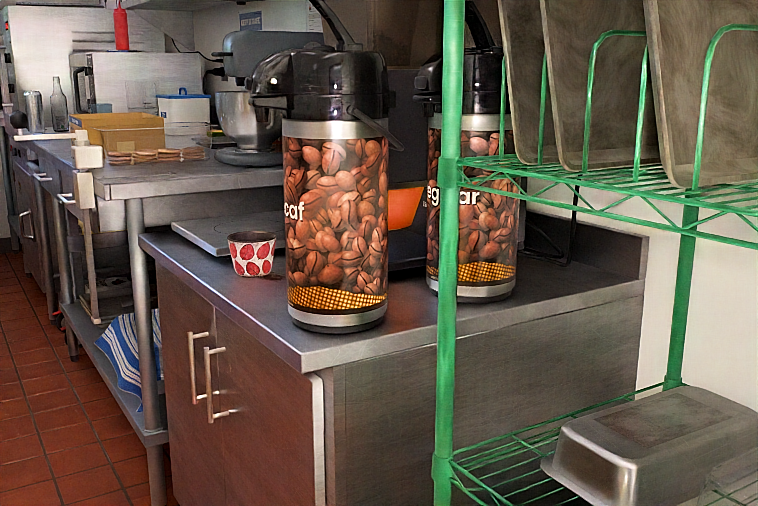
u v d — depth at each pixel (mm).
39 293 3886
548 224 1511
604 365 1331
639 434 969
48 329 3349
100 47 3370
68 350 2965
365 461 1085
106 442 2336
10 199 4618
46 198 3412
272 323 1107
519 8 901
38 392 2696
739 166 775
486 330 1159
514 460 1257
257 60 1914
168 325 1683
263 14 2630
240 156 1921
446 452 1030
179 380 1663
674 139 729
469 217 1155
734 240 619
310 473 1087
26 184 3498
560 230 1484
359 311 1053
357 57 971
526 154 891
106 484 2099
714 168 754
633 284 1327
